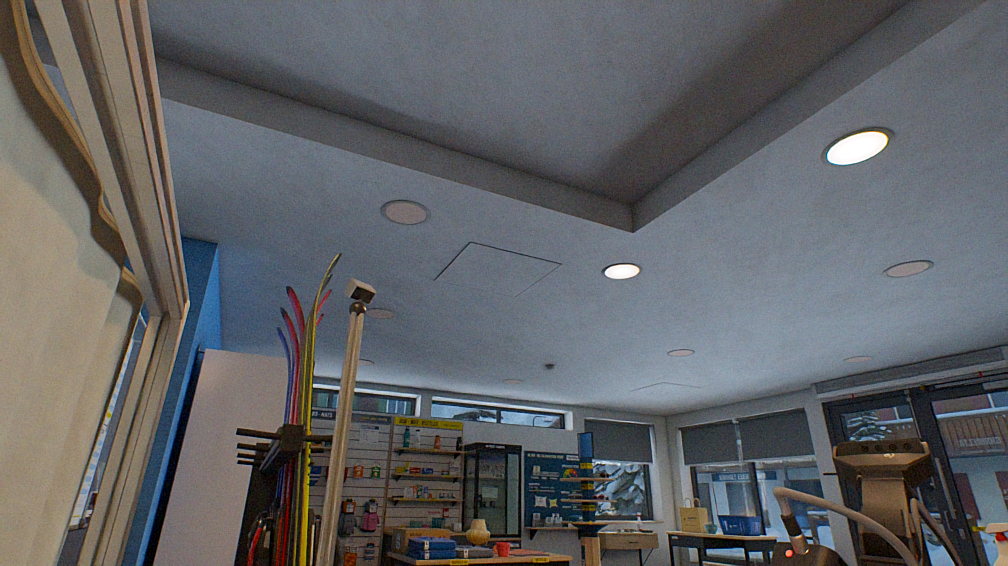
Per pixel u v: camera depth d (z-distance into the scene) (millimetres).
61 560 1485
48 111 372
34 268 382
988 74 1704
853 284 3291
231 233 2803
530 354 4931
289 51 1875
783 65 1896
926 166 2161
